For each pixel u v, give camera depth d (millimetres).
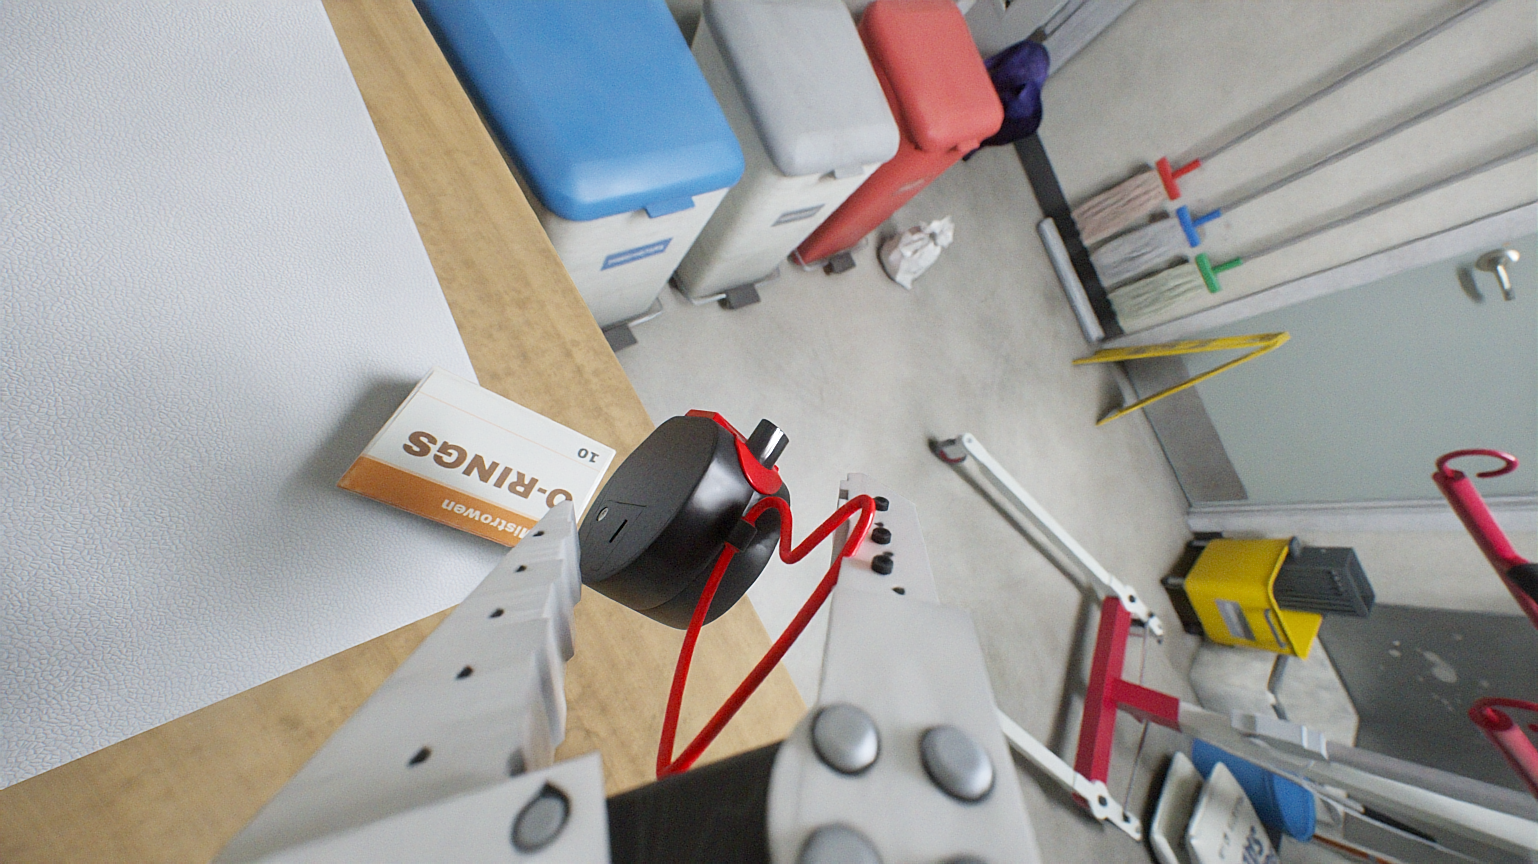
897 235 1648
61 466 150
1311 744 1266
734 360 1307
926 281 1789
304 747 164
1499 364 1672
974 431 1769
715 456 107
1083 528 1995
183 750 153
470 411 180
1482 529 840
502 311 216
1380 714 2258
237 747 158
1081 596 1898
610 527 116
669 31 714
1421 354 1768
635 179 645
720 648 236
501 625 67
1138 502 2250
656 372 1187
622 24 673
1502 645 1898
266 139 186
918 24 1039
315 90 197
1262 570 1983
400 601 179
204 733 155
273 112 189
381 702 57
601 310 1016
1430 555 1918
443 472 173
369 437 183
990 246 2042
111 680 147
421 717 55
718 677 233
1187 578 2119
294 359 177
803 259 1452
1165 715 1526
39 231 157
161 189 171
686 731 222
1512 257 1568
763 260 1235
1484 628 1909
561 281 231
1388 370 1834
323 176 192
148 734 150
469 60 572
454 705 56
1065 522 1942
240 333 172
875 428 1525
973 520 1675
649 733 214
